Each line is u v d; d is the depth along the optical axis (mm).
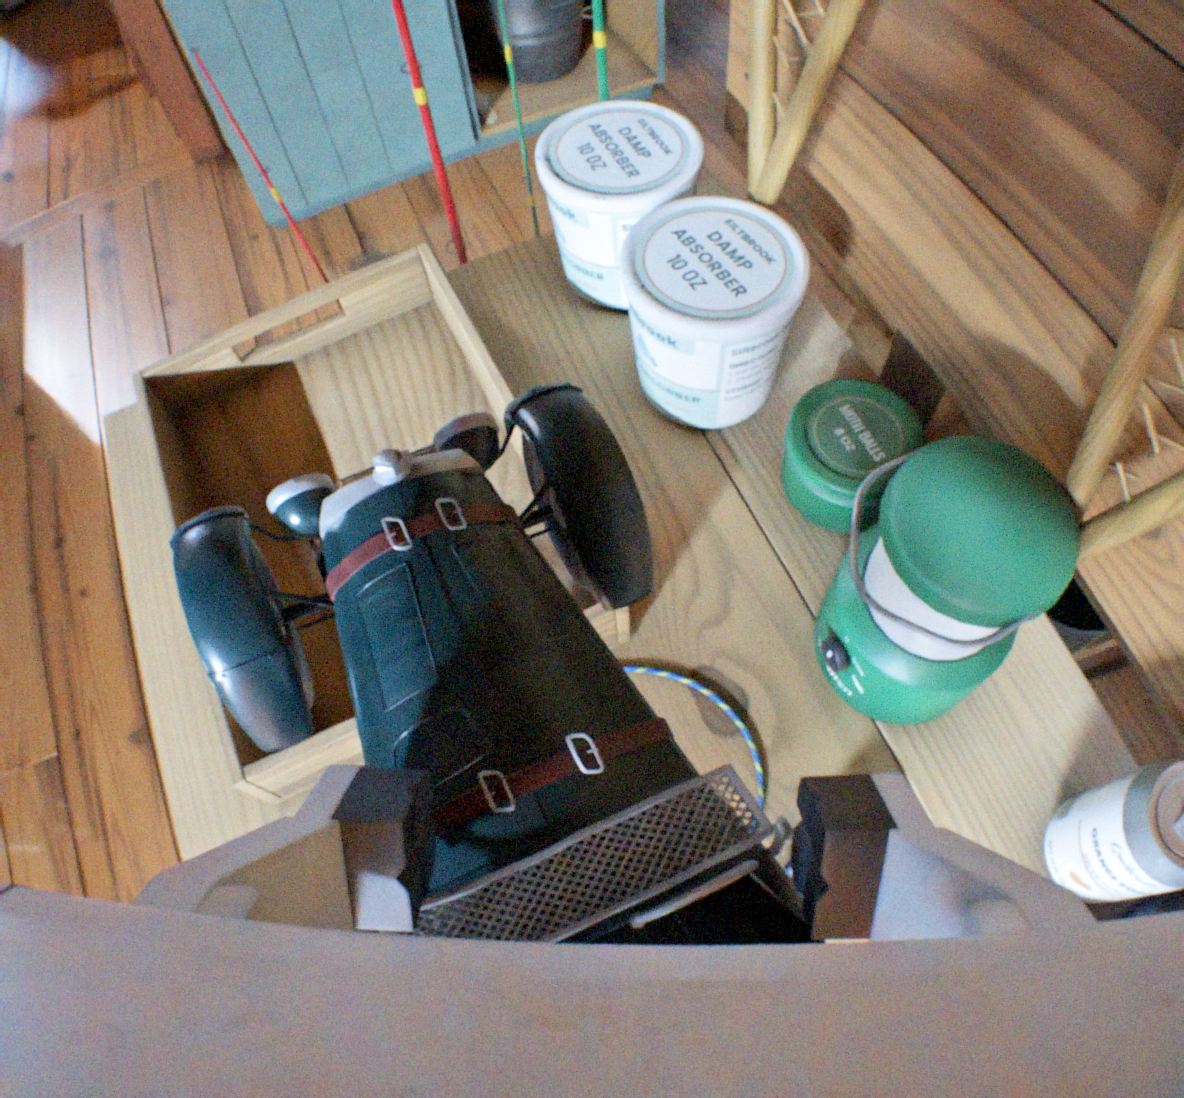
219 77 1410
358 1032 58
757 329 492
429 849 119
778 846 123
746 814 483
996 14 345
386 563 147
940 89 412
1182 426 353
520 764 128
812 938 105
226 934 69
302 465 614
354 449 615
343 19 1415
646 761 133
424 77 1591
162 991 61
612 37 1916
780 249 513
